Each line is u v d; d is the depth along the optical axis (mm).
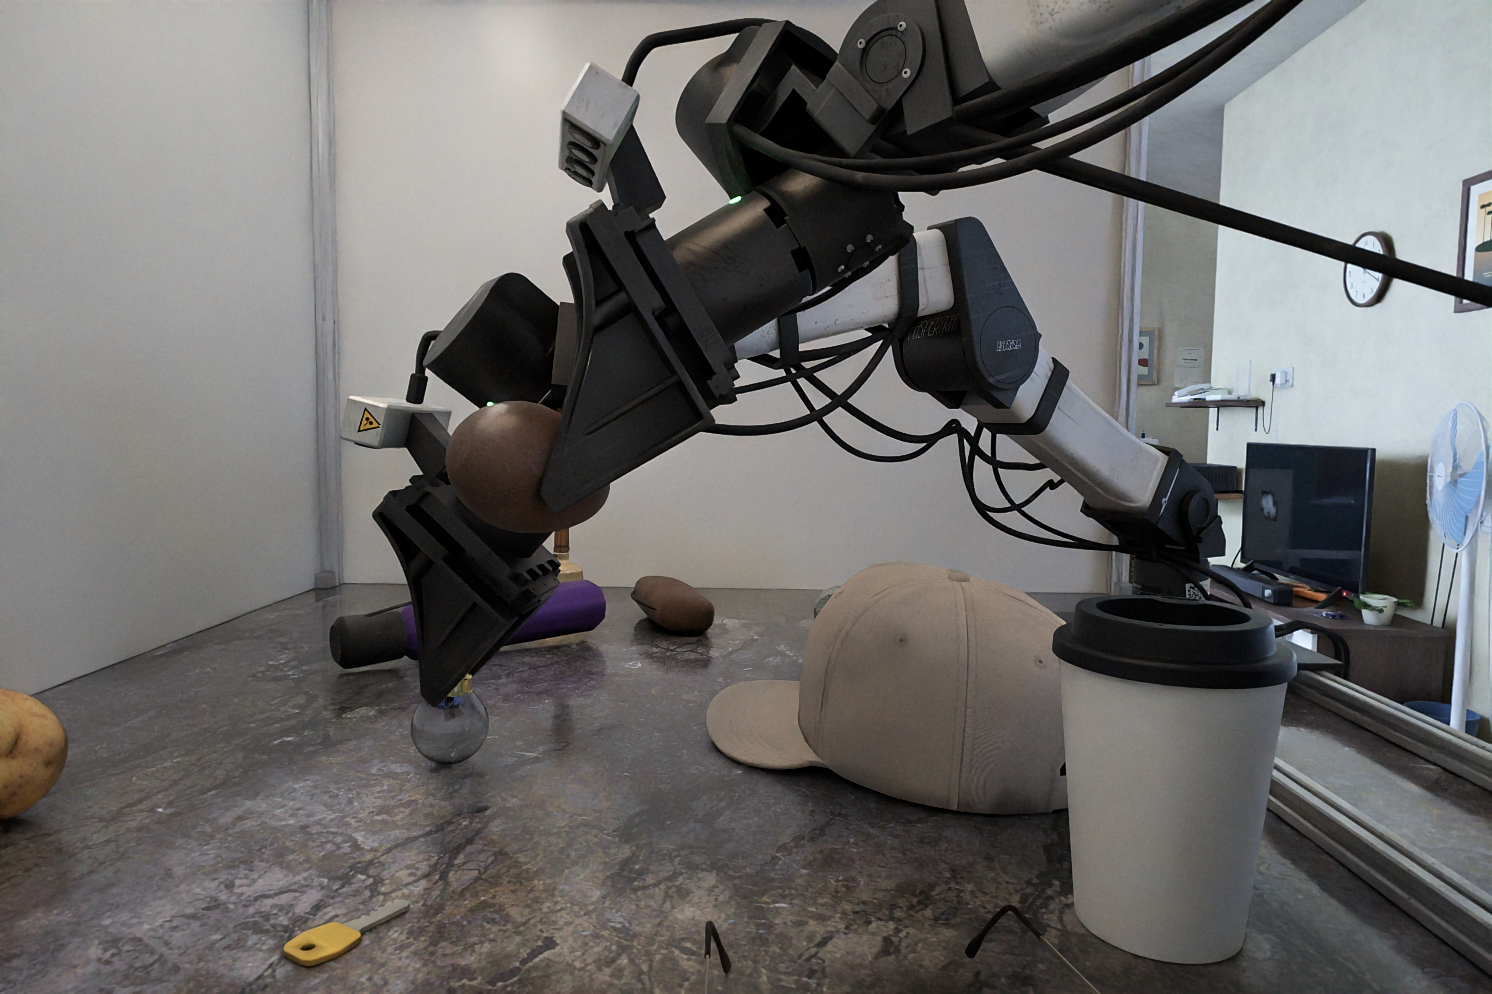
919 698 530
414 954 383
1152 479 793
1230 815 373
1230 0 334
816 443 1209
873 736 543
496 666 827
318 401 1189
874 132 402
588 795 547
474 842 485
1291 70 4296
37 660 730
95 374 790
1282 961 386
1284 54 4289
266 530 1070
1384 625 3154
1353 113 3810
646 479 1214
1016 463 784
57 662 751
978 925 411
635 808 530
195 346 930
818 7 1168
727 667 834
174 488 900
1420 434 3371
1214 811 372
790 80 442
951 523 1216
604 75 395
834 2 1168
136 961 376
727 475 1213
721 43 1172
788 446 1210
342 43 1175
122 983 361
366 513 1219
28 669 721
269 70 1064
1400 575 3470
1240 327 4749
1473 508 2663
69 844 477
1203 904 378
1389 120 3577
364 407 539
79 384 772
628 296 398
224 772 575
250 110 1025
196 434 934
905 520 1216
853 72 405
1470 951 386
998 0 373
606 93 395
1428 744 625
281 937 394
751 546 1220
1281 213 4364
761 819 517
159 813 515
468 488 417
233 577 1003
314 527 1187
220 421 975
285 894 430
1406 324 3458
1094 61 354
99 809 519
